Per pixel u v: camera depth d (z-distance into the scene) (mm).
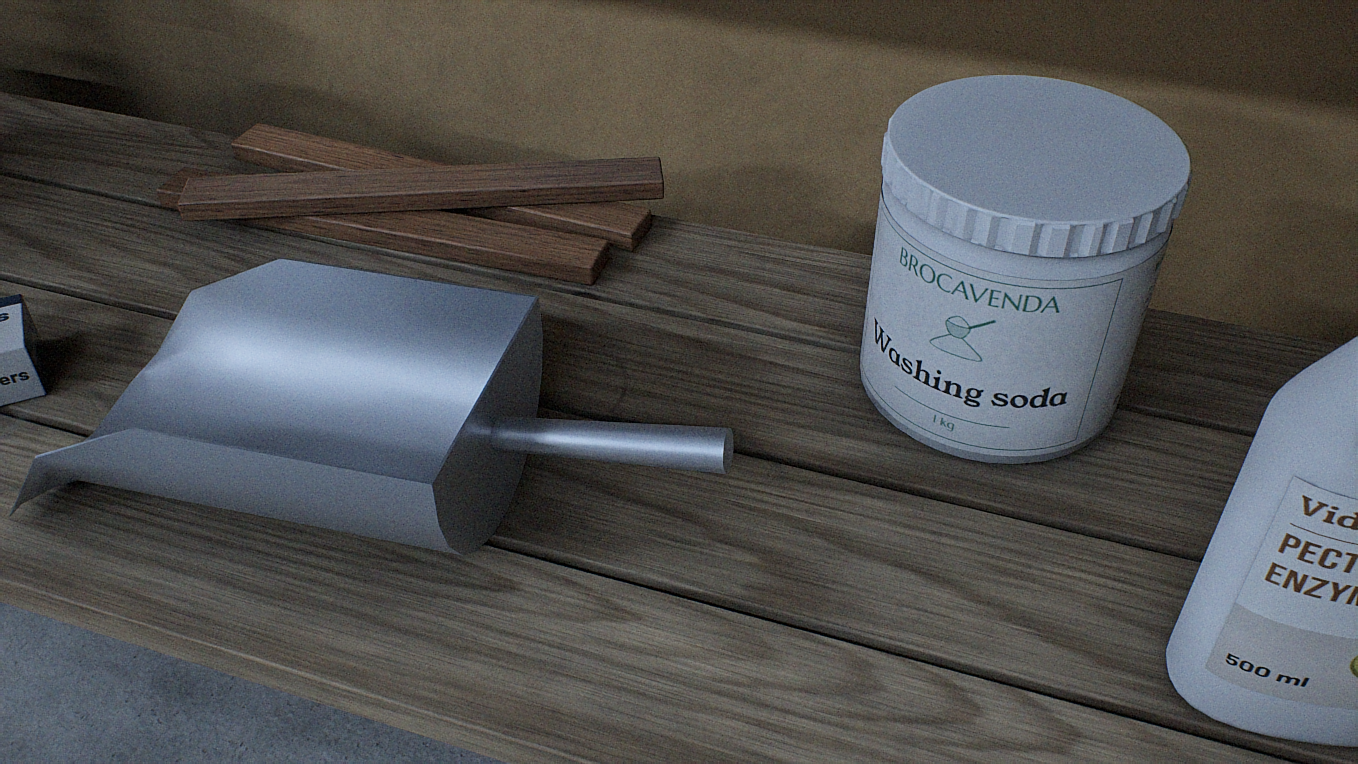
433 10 832
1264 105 689
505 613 476
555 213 673
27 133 766
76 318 620
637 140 843
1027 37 710
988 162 485
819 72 767
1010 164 484
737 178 836
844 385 581
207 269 653
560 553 501
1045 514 517
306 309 550
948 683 451
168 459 456
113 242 673
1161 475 534
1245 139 705
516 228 661
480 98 865
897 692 448
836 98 774
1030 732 435
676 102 814
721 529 510
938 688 449
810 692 448
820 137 795
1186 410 567
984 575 491
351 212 671
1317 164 700
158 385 568
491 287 641
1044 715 441
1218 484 530
